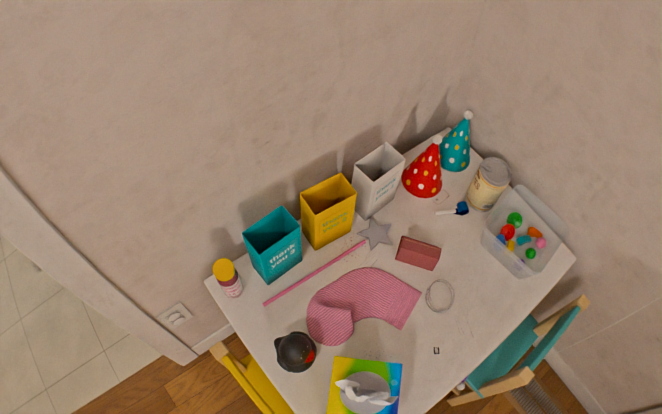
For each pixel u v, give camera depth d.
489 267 0.882
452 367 0.774
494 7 0.762
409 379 0.761
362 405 0.620
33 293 1.276
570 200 0.877
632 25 0.518
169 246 0.732
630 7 0.500
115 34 0.368
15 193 0.396
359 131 0.872
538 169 0.921
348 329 0.786
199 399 1.167
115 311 0.738
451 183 0.984
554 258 0.898
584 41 0.628
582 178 0.814
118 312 0.748
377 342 0.795
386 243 0.893
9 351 1.152
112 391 1.146
